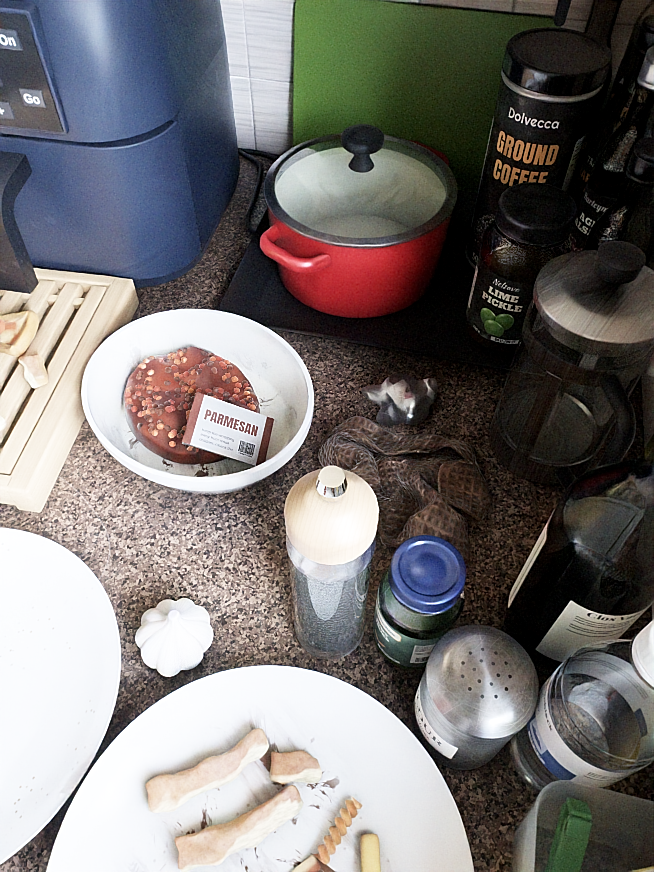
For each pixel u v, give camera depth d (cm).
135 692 49.8
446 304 74.1
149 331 66.4
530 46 61.1
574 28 71.5
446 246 80.0
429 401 63.4
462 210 82.3
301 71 79.7
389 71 77.5
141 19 55.6
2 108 58.2
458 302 74.3
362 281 67.2
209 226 76.4
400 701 49.3
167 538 57.3
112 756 44.4
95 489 60.3
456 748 42.2
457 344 70.5
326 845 41.9
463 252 79.3
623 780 46.2
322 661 51.1
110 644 49.7
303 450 62.7
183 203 68.4
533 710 39.7
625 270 45.1
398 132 81.6
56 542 57.1
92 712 47.2
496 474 61.0
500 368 68.1
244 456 59.7
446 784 43.2
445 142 81.1
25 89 56.4
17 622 52.2
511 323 65.4
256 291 74.9
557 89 58.8
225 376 64.2
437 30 73.7
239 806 44.0
